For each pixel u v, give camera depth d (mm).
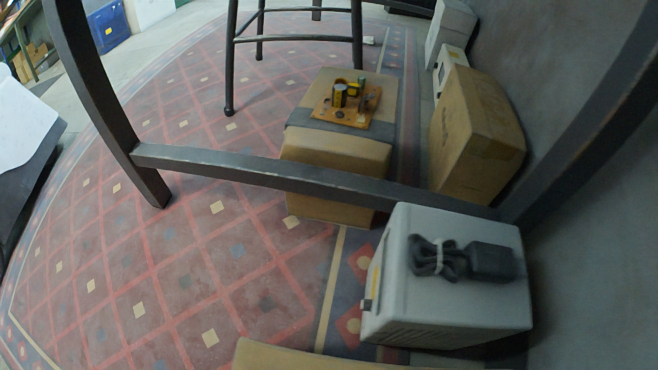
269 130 558
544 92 325
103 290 336
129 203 426
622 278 166
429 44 803
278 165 312
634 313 141
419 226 251
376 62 784
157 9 998
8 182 241
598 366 165
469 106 370
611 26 148
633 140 158
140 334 320
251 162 310
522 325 214
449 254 229
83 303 313
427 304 215
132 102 591
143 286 358
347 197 319
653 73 83
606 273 189
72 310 300
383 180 319
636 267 150
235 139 535
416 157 568
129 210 419
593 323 191
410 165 553
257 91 633
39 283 295
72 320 291
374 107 363
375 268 336
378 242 455
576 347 204
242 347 173
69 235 365
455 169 406
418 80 756
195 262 394
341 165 333
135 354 303
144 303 345
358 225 455
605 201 203
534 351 272
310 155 324
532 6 322
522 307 223
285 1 1194
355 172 341
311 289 402
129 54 810
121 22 830
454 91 437
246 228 436
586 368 179
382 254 305
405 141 589
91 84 181
